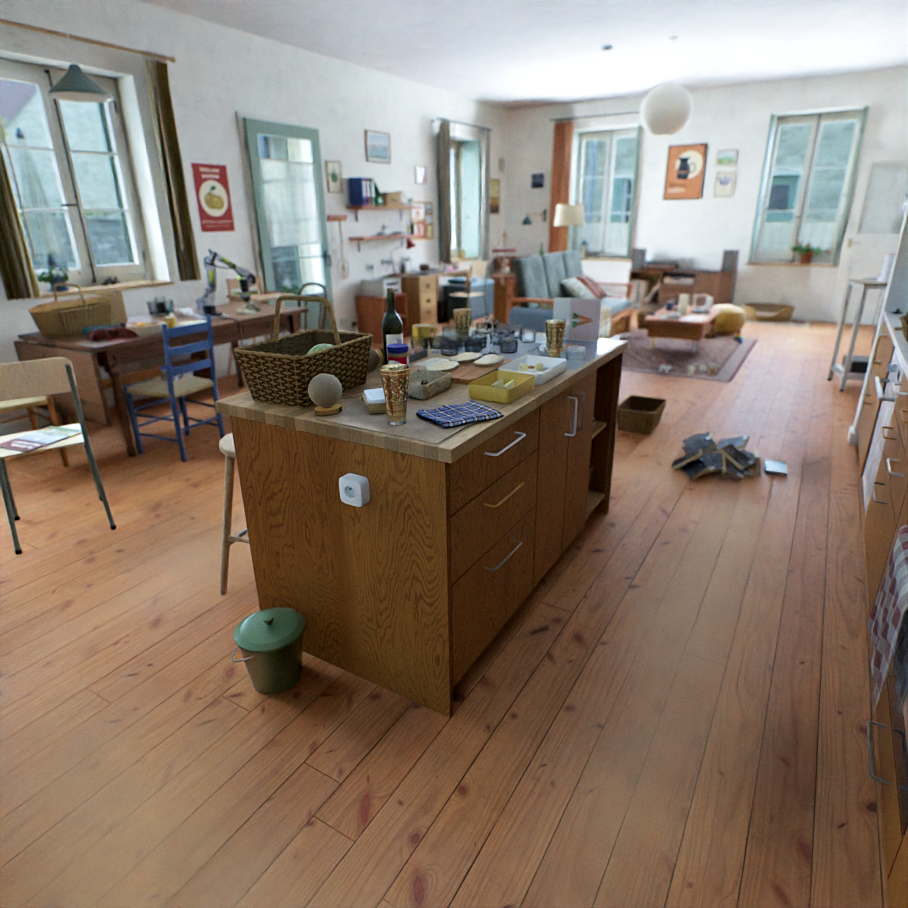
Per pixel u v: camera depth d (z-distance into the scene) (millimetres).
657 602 2423
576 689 1986
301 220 6330
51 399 3667
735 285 8919
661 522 3046
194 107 5208
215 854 1487
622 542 2866
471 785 1658
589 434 2611
